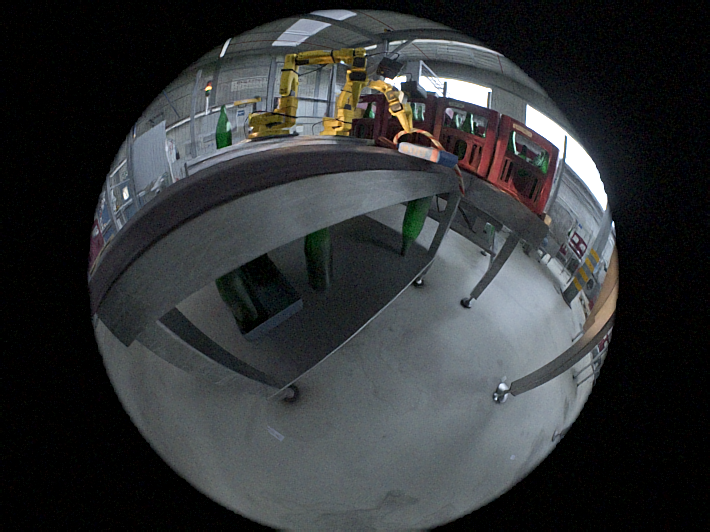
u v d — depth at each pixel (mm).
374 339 654
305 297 520
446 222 599
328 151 90
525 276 1106
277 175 78
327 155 91
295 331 433
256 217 88
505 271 1106
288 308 433
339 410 441
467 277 985
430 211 795
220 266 85
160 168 601
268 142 260
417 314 755
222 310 655
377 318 729
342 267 634
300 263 632
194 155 913
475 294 729
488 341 636
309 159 85
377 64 129
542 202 283
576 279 677
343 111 359
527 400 321
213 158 176
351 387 507
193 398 310
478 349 609
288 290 526
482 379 495
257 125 236
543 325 664
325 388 496
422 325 712
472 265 1094
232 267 93
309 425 386
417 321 727
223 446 216
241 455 219
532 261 1410
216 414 311
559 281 1209
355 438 365
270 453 270
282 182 87
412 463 274
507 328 685
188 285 70
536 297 893
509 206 411
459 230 718
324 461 287
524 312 770
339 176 114
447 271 1007
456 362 573
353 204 145
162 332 62
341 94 307
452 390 483
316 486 194
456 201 521
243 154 227
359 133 800
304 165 86
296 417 401
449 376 530
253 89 2298
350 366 566
